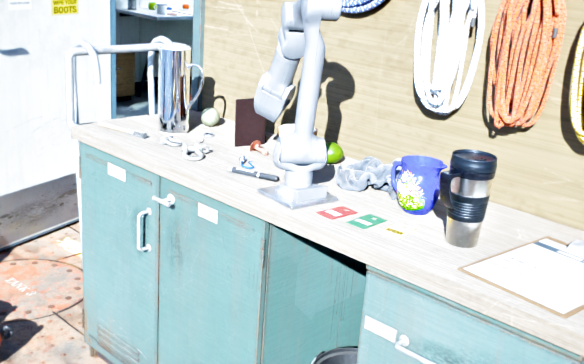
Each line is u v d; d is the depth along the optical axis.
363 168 1.887
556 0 1.525
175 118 2.166
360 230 1.550
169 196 1.942
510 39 1.679
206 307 1.925
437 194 1.647
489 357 1.338
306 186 1.693
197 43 2.433
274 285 1.790
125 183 2.090
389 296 1.479
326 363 1.964
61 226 3.489
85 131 2.157
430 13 1.722
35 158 3.250
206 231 1.865
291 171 1.681
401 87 1.915
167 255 2.008
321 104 2.121
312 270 1.886
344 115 2.068
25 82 3.109
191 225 1.905
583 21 1.557
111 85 3.585
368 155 2.034
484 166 1.428
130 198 2.086
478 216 1.471
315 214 1.624
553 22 1.545
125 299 2.209
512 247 1.518
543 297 1.290
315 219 1.594
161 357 2.126
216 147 2.089
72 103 2.254
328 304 1.981
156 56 6.760
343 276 1.997
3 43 2.968
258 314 1.780
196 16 2.412
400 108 1.929
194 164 1.918
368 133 2.019
